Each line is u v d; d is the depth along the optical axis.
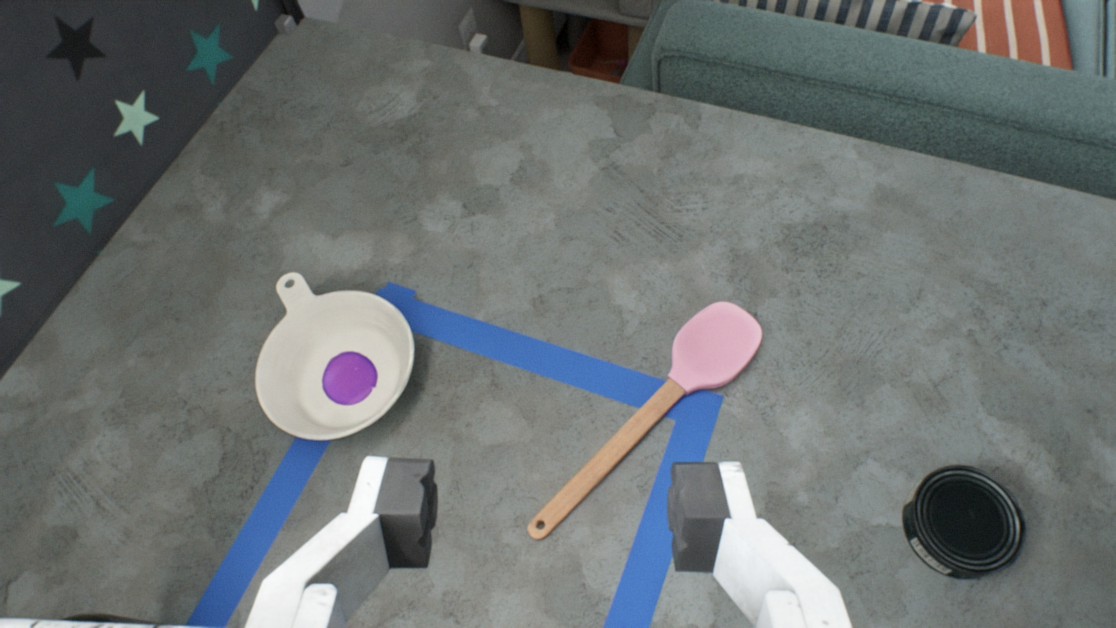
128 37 0.761
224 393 0.703
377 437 0.666
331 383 0.691
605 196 0.779
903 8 1.000
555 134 0.830
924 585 0.560
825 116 0.990
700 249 0.735
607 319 0.705
